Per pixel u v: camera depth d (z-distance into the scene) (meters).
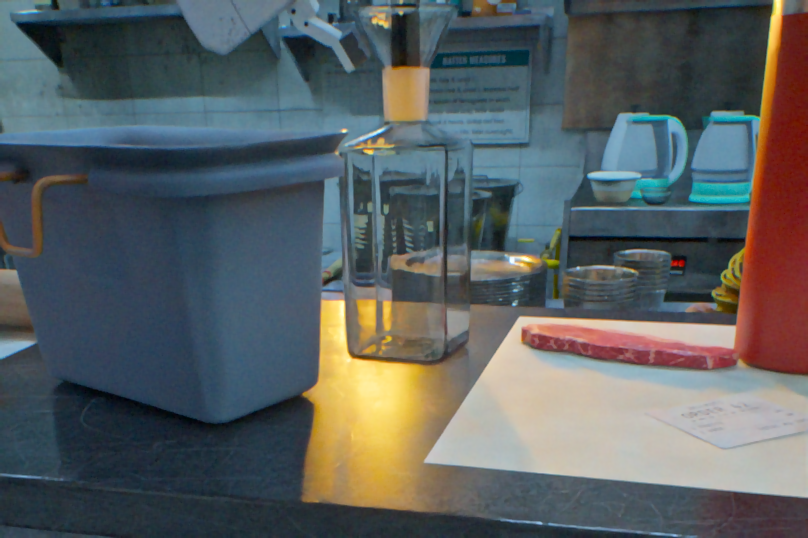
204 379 0.455
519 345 0.602
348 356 0.591
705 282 2.441
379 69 3.127
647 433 0.449
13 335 0.665
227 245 0.427
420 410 0.491
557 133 3.074
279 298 0.469
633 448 0.432
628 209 2.362
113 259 0.456
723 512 0.368
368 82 3.149
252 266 0.446
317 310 0.494
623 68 2.919
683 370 0.541
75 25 3.329
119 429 0.477
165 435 0.467
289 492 0.398
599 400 0.496
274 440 0.456
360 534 0.385
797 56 0.460
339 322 0.674
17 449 0.455
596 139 3.001
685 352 0.545
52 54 3.336
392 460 0.428
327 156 0.448
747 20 2.773
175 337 0.454
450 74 3.060
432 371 0.555
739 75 2.845
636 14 2.841
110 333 0.492
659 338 0.572
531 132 3.093
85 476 0.421
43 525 0.430
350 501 0.387
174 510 0.406
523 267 1.296
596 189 2.508
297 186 0.447
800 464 0.409
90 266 0.473
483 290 1.185
